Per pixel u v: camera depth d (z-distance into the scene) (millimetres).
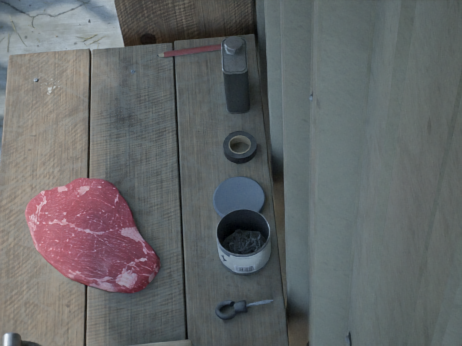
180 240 1706
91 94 1902
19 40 3138
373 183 648
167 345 1567
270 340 1592
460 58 375
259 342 1591
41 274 1678
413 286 528
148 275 1652
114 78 1922
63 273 1665
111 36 3134
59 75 1932
